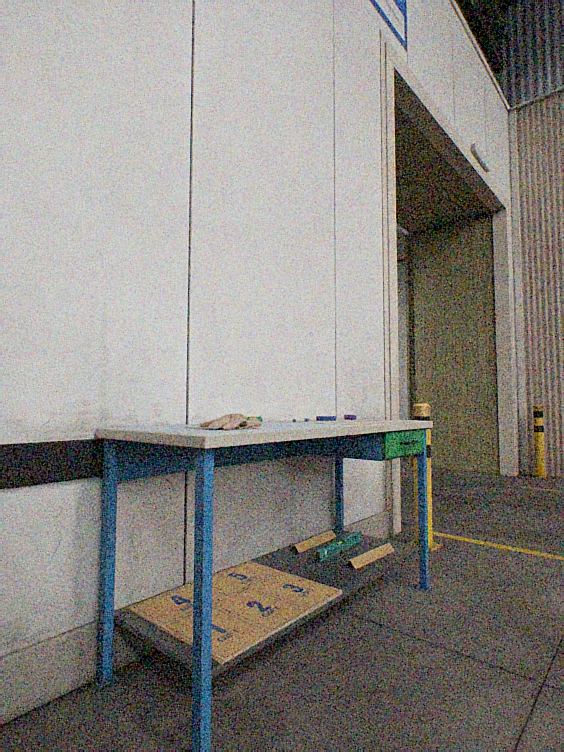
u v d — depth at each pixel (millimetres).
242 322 2254
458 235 6829
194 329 2019
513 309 6532
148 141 1874
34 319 1502
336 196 2979
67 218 1601
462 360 6693
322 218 2841
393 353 3467
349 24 3208
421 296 7165
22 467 1430
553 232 6308
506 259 6331
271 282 2438
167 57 1968
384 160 3516
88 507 1615
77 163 1638
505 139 6593
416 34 4155
